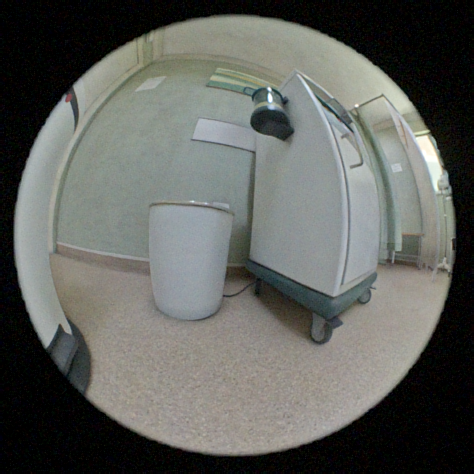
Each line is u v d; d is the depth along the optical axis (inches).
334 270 6.92
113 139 15.98
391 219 22.05
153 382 2.94
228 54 16.69
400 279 13.73
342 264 6.56
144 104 16.95
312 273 8.82
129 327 6.99
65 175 10.21
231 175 25.64
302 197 10.50
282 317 12.52
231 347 7.93
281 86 10.56
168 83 17.55
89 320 4.62
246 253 27.18
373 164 24.57
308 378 3.82
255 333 9.90
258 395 3.25
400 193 28.37
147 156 19.94
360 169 7.96
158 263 10.44
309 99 6.94
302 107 8.35
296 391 3.01
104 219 17.66
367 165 9.88
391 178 18.72
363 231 7.58
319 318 7.82
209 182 24.35
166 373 4.09
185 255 10.35
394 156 24.56
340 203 6.75
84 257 15.41
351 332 6.96
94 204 16.37
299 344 7.72
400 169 23.40
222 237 12.46
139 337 6.43
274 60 18.01
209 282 11.73
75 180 12.81
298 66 17.64
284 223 13.00
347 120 11.40
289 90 9.26
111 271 16.86
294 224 11.50
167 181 21.82
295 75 6.77
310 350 6.64
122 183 18.65
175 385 3.35
